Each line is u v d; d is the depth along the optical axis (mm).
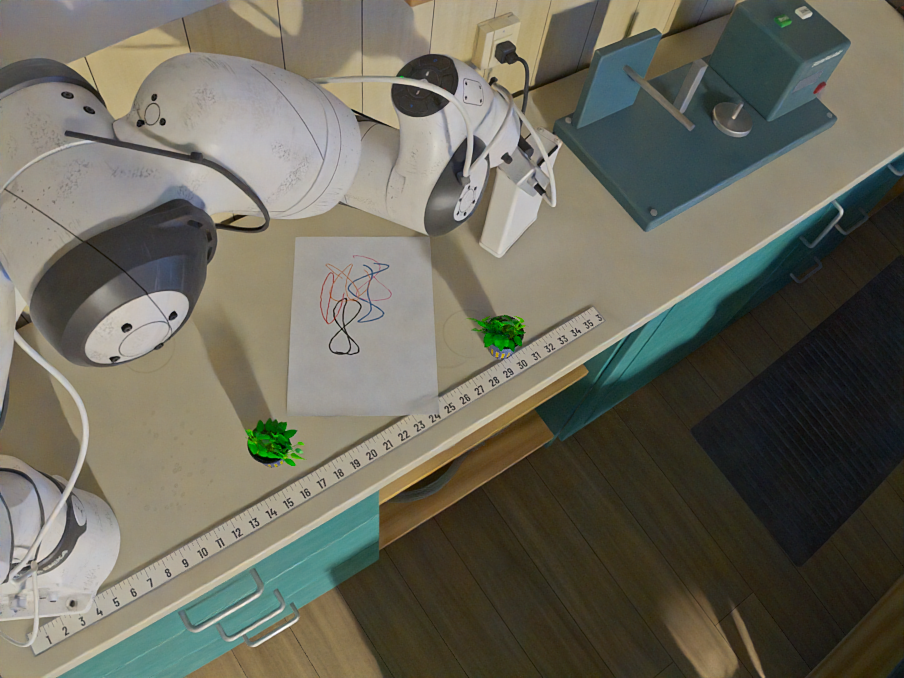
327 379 989
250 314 1024
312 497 910
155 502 885
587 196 1187
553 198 814
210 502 894
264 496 905
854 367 2137
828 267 2318
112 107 800
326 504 909
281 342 1009
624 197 1162
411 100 663
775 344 2151
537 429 1831
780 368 2107
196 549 862
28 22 505
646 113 1255
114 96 789
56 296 360
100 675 1008
